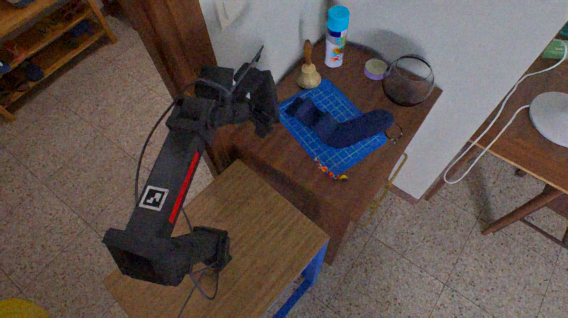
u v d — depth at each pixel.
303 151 0.990
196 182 1.843
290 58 1.114
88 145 1.958
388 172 0.956
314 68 1.066
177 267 0.513
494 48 0.901
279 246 0.889
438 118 1.216
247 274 0.856
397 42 1.080
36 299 1.563
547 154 1.069
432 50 1.023
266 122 0.727
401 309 1.536
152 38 0.656
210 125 0.584
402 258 1.644
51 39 2.015
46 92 2.148
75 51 2.194
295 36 1.063
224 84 0.628
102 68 2.240
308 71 1.060
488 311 1.528
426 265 1.627
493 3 0.819
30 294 1.574
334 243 1.210
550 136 1.073
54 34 2.029
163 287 0.842
